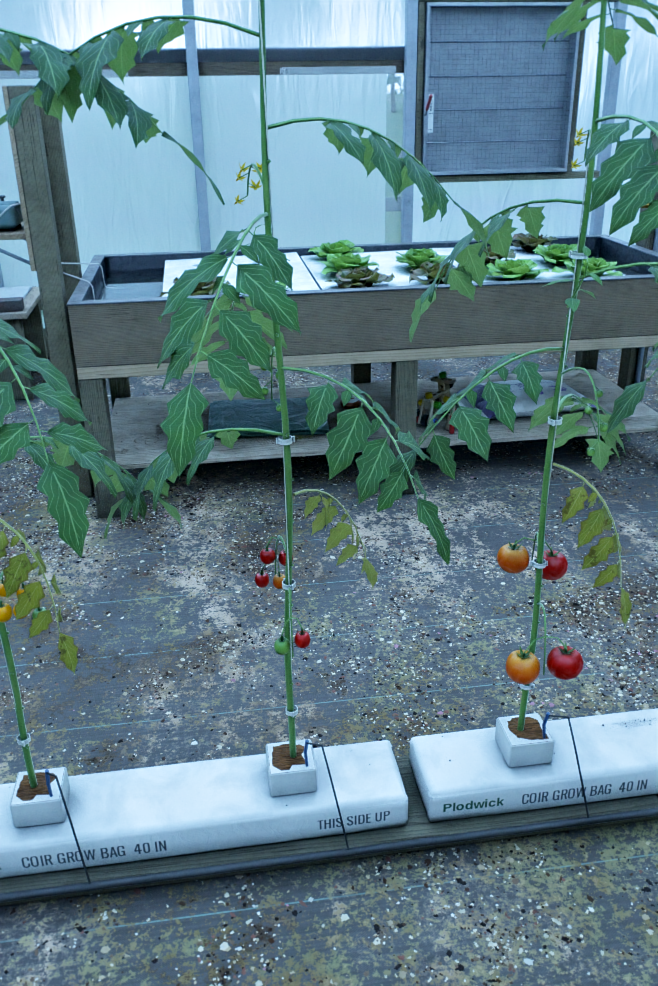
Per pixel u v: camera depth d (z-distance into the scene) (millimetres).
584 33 4931
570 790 1871
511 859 1821
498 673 2400
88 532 3208
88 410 3127
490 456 3811
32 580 2897
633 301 3265
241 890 1761
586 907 1712
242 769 1895
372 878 1783
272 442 3509
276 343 1450
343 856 1776
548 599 2740
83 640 2573
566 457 3788
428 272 3312
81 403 3115
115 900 1743
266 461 3798
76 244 3593
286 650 1600
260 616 2676
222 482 3601
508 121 5153
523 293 3187
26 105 2868
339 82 4902
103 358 3056
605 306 3256
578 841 1862
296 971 1597
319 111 4950
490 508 3340
